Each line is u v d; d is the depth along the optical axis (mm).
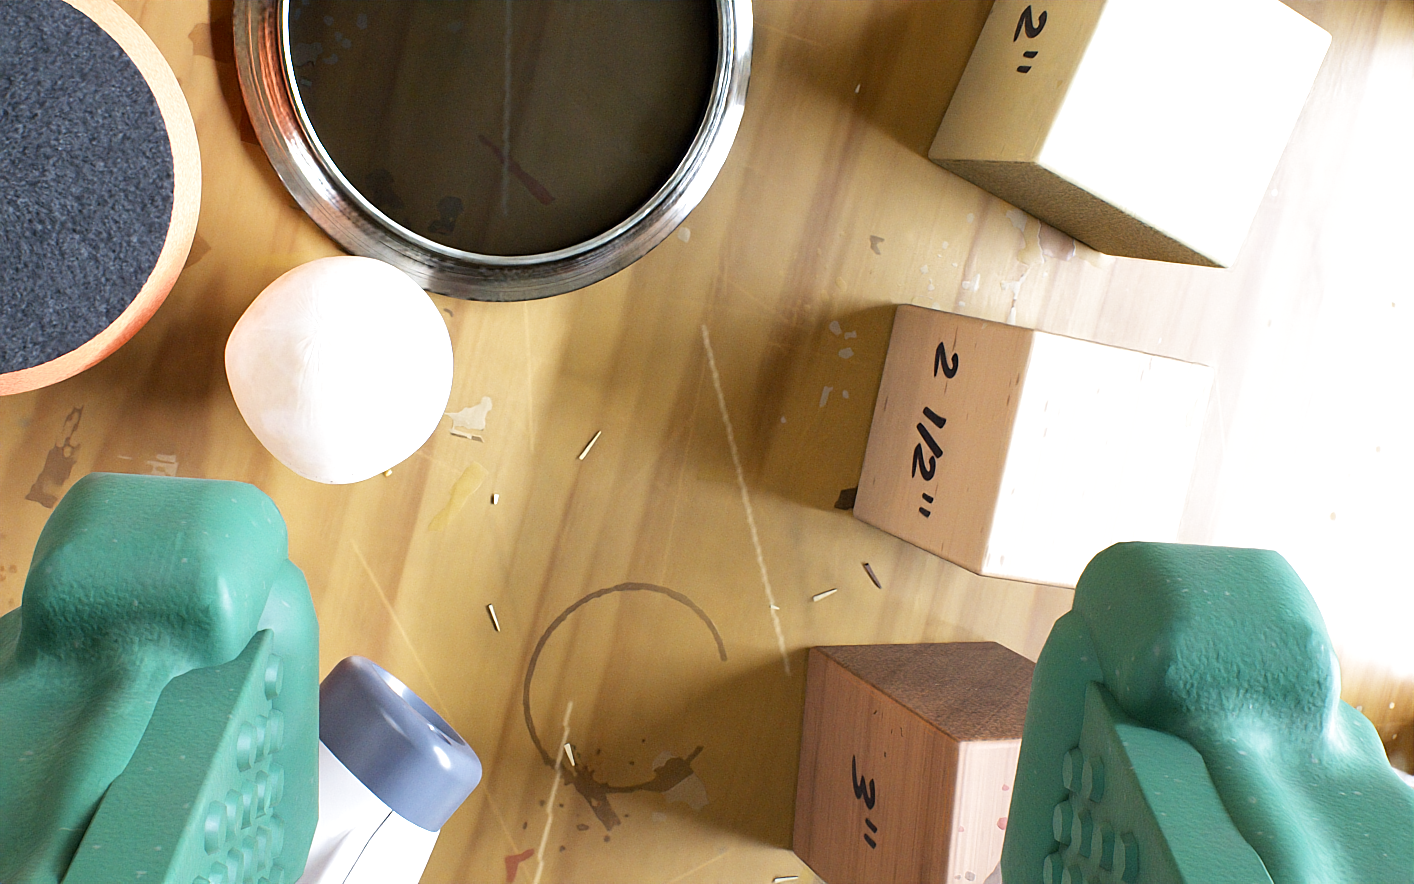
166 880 92
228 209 382
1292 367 482
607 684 429
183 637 111
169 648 111
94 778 99
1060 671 120
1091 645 119
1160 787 107
